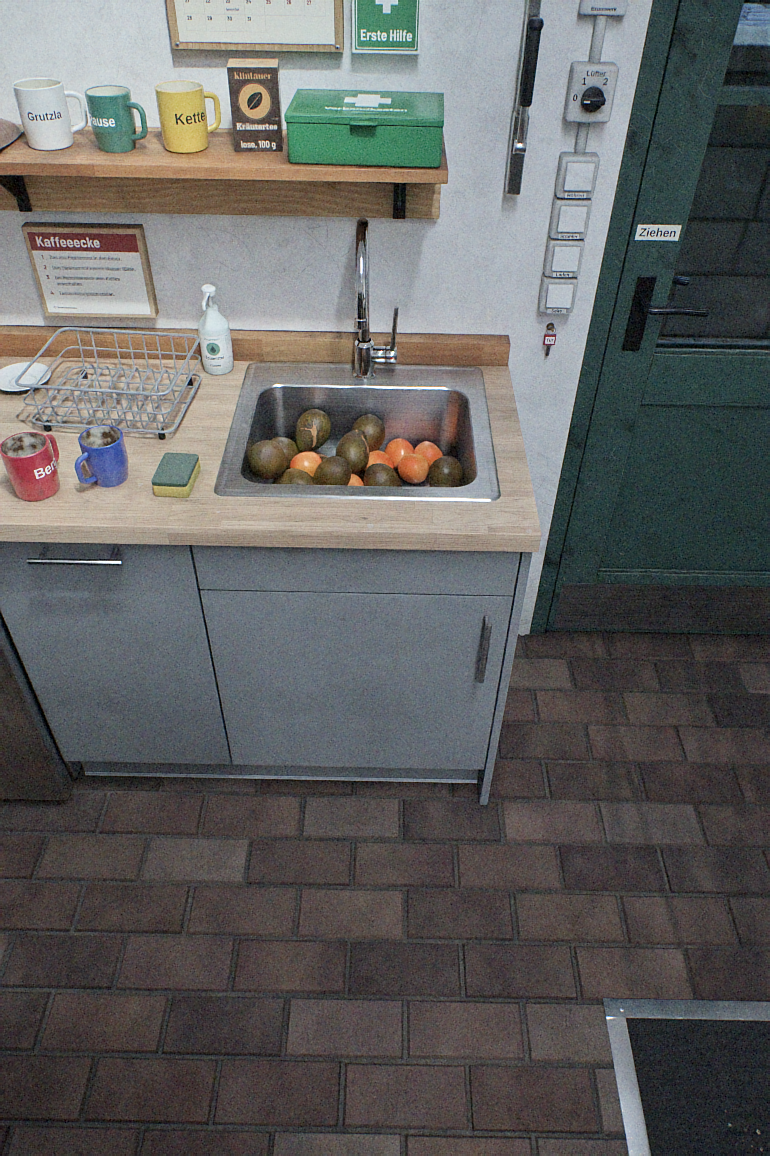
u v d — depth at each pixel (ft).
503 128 5.117
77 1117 5.136
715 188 11.407
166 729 6.151
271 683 5.772
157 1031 5.501
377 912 6.114
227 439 5.293
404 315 5.955
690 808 6.791
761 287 12.349
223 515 4.739
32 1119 5.134
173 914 6.082
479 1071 5.354
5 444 4.716
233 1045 5.445
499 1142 5.070
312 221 5.516
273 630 5.406
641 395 6.383
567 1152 5.038
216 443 5.272
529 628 8.144
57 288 5.746
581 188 5.193
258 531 4.666
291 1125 5.132
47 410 5.531
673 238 5.568
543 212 5.454
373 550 4.923
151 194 5.319
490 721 6.028
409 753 6.312
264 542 4.721
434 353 5.990
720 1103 5.223
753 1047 5.463
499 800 6.844
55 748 6.313
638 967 5.849
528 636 8.179
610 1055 5.434
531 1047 5.463
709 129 5.116
